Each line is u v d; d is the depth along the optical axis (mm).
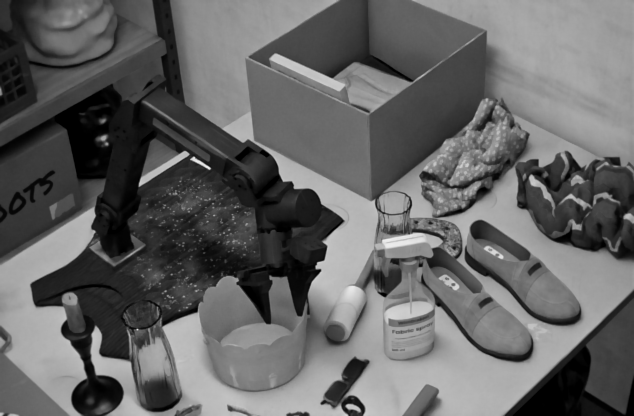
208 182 2406
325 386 1983
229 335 2085
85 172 3535
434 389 1920
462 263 2200
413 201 2348
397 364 2013
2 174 3196
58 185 3368
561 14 2332
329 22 2557
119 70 3299
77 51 3236
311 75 2278
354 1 2596
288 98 2361
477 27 2439
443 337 2056
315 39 2544
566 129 2493
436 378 1983
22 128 3127
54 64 3270
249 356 1914
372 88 2555
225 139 1867
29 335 2110
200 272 2197
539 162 2425
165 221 2317
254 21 3156
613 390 2823
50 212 3393
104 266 2224
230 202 2352
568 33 2345
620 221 2155
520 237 2248
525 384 1960
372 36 2687
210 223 2305
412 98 2309
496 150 2345
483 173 2321
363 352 2039
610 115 2375
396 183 2395
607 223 2124
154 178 2433
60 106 3194
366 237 2272
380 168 2326
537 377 1971
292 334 1922
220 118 3556
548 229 2206
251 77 2412
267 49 2431
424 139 2414
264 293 1857
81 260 2239
